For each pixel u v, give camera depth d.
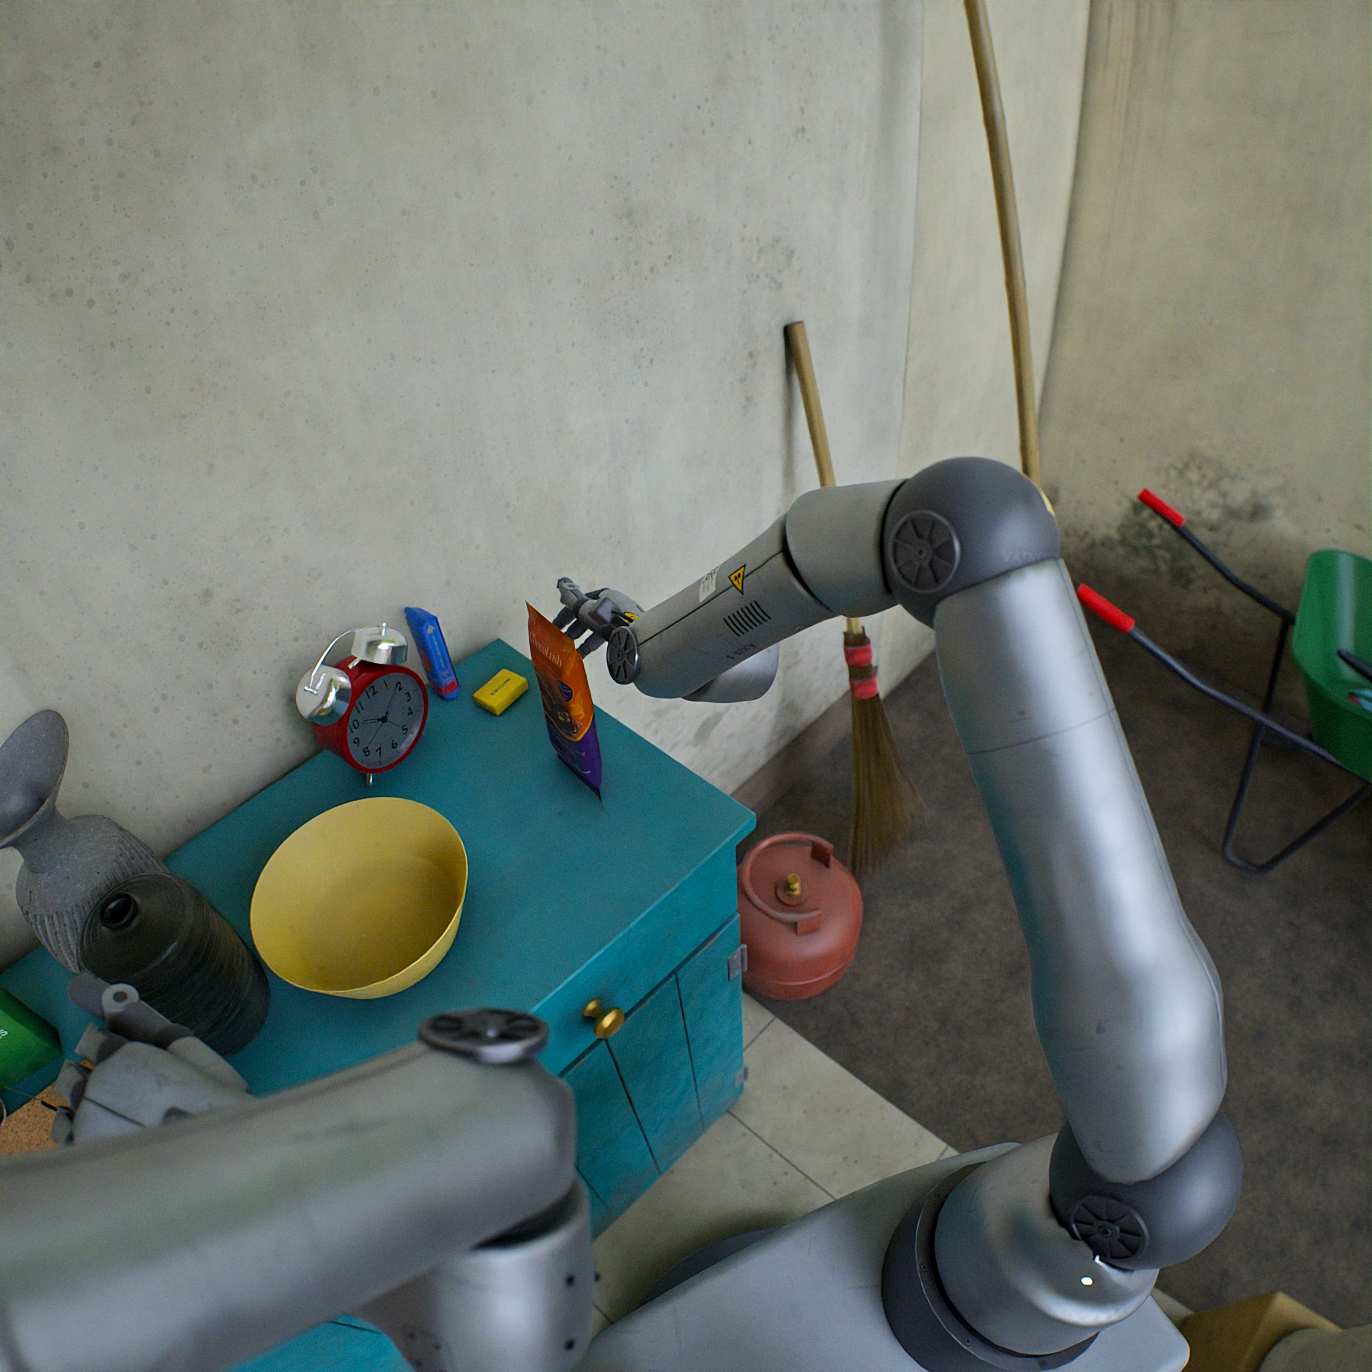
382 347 0.712
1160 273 1.611
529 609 0.686
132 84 0.438
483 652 0.950
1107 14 1.332
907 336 1.392
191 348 0.579
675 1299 0.479
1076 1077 0.354
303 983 0.575
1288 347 1.485
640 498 1.081
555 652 0.664
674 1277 1.076
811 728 1.806
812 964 1.332
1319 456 1.557
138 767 0.702
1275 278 1.424
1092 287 1.753
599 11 0.679
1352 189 1.200
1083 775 0.355
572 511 1.001
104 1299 0.112
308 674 0.713
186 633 0.689
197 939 0.502
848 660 1.422
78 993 0.320
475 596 0.946
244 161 0.533
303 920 0.661
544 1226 0.233
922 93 1.100
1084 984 0.352
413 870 0.709
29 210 0.431
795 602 0.476
